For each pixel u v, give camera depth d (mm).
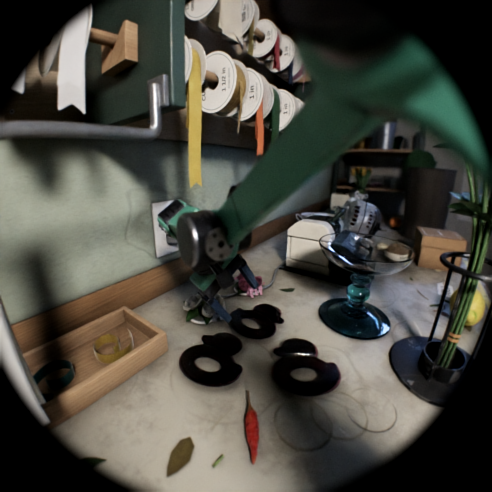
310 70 74
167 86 224
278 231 1051
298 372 332
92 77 311
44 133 154
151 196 498
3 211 287
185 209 263
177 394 297
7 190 288
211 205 663
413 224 922
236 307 499
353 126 96
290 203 1143
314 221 638
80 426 239
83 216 389
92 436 229
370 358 349
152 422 257
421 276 618
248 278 397
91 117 332
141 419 259
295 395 295
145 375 325
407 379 295
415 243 757
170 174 530
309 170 121
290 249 680
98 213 410
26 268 323
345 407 272
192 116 319
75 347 358
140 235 490
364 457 207
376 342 383
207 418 265
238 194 183
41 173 324
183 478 197
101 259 427
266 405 282
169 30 209
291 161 131
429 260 662
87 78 321
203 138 579
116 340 372
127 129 208
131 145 442
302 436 241
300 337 406
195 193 604
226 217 206
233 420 263
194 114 321
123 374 308
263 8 558
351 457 210
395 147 1723
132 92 262
